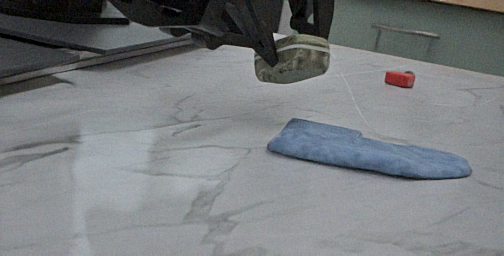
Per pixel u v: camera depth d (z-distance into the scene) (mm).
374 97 898
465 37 1847
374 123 768
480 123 841
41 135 572
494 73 1841
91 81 768
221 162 571
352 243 455
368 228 483
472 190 594
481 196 582
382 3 1898
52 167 508
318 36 719
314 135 615
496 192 598
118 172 517
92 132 598
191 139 619
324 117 762
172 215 457
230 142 627
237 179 538
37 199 451
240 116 716
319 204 513
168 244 416
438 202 553
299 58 671
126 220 440
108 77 797
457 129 796
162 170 534
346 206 517
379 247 455
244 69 952
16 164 503
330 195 534
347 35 1944
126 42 865
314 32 725
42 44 920
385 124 770
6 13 930
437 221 514
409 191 569
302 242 446
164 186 503
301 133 611
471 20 1834
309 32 741
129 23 1007
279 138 605
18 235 400
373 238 468
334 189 548
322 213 497
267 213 483
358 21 1927
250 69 958
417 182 594
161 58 943
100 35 885
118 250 400
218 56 1016
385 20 1904
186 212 465
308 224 475
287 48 680
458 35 1851
